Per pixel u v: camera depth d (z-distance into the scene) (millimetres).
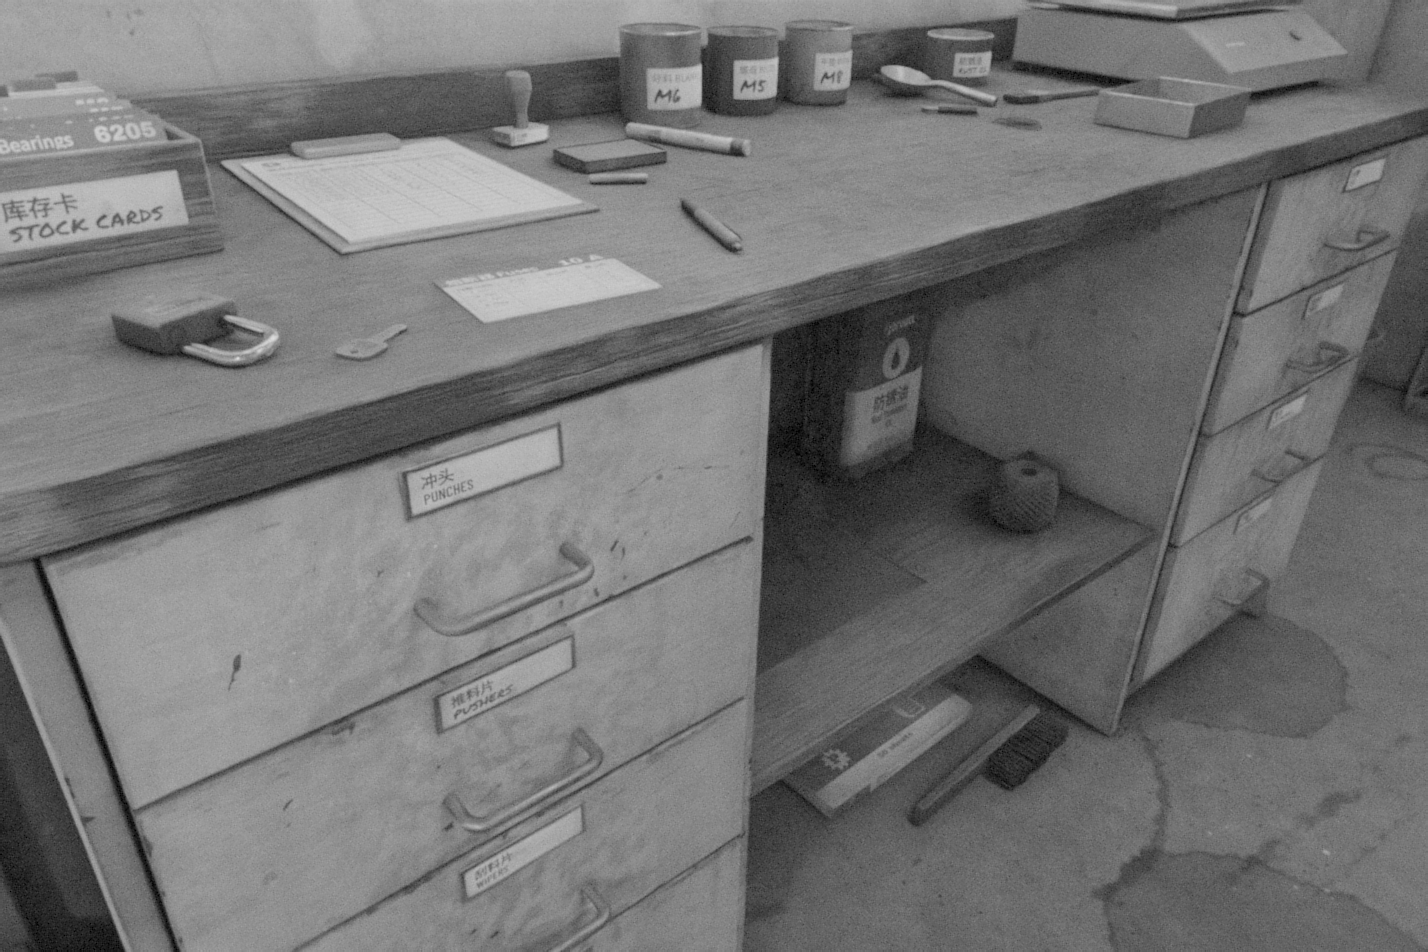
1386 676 1706
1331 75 1441
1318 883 1350
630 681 776
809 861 1357
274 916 646
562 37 1145
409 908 720
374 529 582
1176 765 1521
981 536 1370
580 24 1152
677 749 848
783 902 1302
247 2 938
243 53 952
